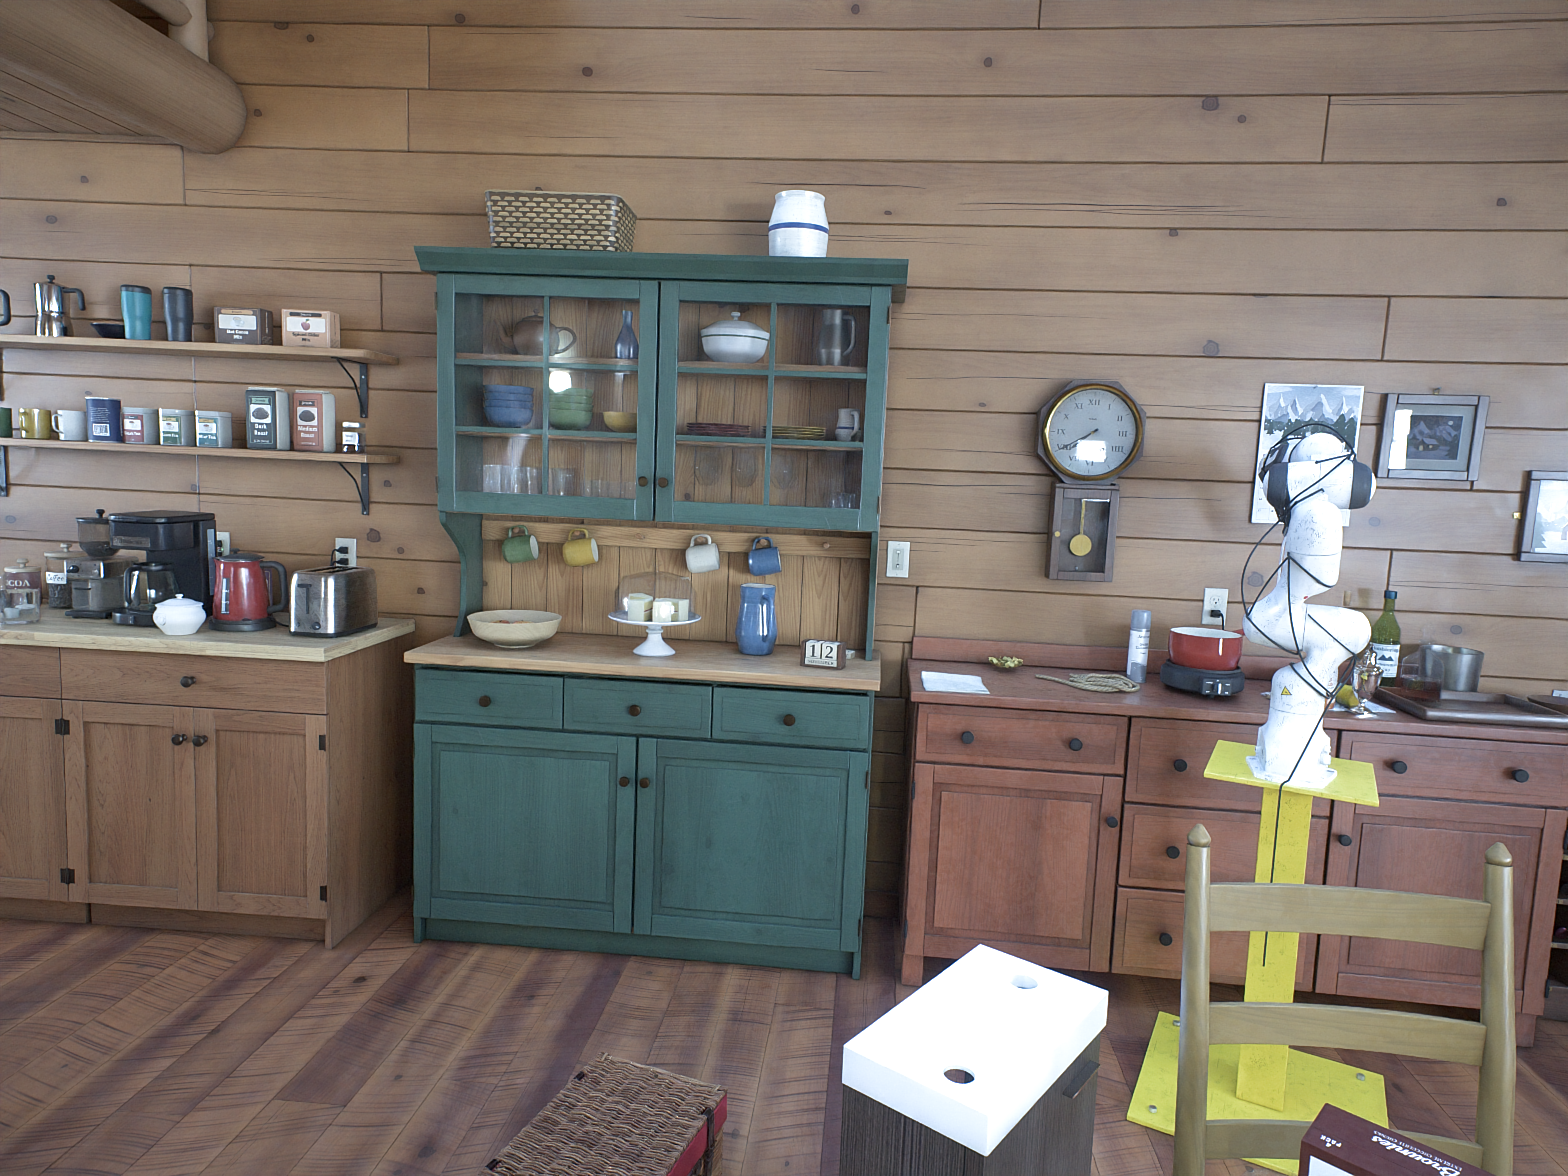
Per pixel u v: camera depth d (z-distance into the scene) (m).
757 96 3.093
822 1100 2.374
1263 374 3.051
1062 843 2.796
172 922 3.088
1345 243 2.989
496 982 2.841
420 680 2.928
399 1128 2.226
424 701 2.932
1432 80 2.919
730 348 2.935
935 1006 1.535
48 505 3.464
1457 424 3.007
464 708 2.923
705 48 3.091
